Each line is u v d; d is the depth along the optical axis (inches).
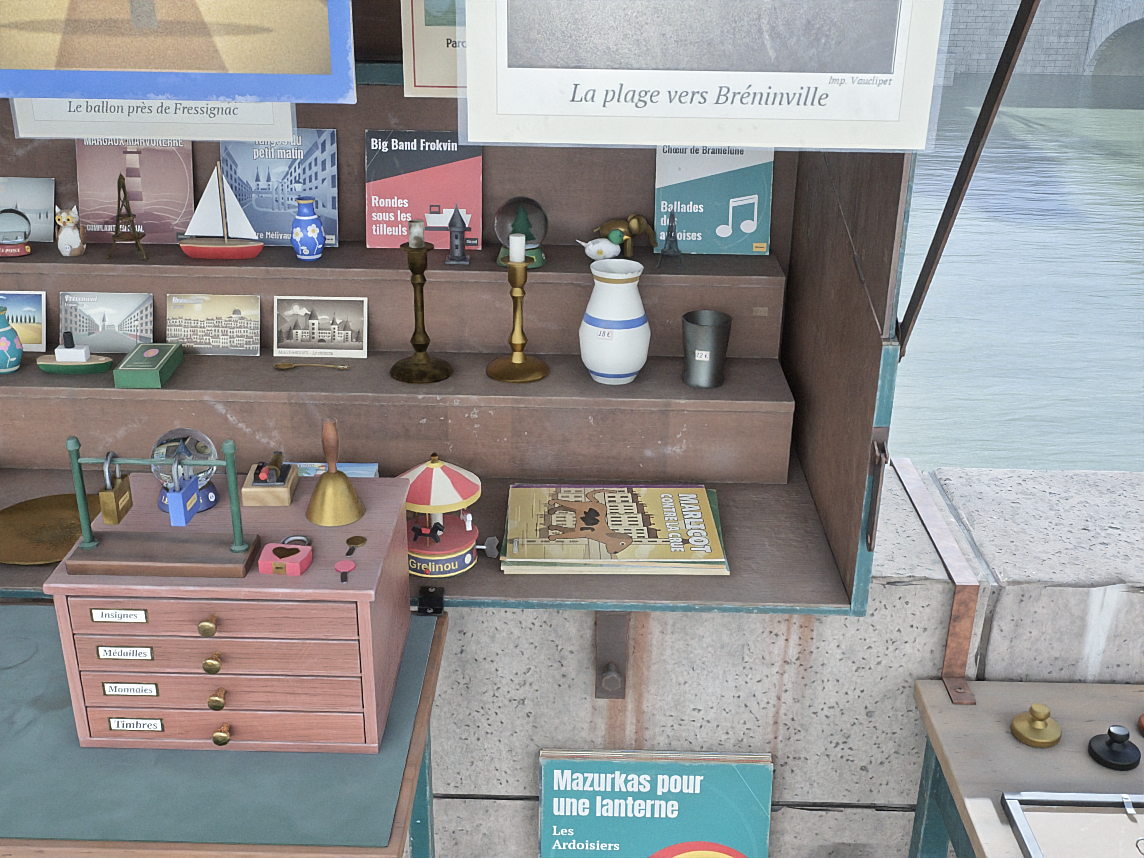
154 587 45.70
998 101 41.45
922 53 23.87
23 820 45.12
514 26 23.80
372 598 45.70
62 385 68.77
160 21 23.81
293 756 48.64
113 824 44.99
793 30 23.74
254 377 70.29
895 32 23.72
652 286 72.73
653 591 59.33
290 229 76.47
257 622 46.45
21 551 61.87
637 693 65.91
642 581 60.18
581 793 66.93
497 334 74.09
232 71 24.16
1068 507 70.62
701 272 72.70
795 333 75.44
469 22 23.79
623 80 24.17
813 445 68.81
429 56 50.18
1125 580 63.23
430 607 58.61
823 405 66.16
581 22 23.75
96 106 51.21
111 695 47.88
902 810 69.08
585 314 69.39
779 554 62.82
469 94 24.34
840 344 62.07
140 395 68.58
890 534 67.35
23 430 69.82
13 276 73.19
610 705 66.25
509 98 24.35
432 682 53.46
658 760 66.59
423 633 56.79
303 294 73.31
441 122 75.13
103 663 47.32
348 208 77.35
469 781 68.44
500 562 61.68
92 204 76.36
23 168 76.72
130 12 23.76
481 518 65.96
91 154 75.80
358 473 67.22
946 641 63.53
